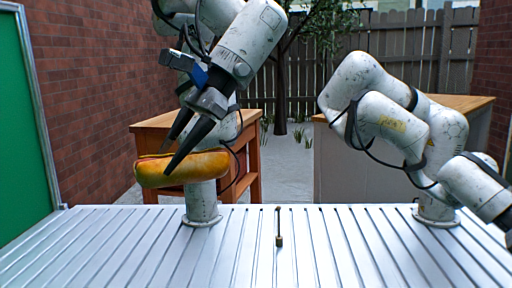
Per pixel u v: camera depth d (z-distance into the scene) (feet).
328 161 6.497
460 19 19.042
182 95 3.141
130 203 10.348
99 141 9.682
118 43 10.893
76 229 3.381
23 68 3.420
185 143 1.621
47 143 3.670
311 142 15.422
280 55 17.053
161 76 14.684
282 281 2.494
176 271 2.727
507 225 2.149
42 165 3.665
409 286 2.393
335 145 6.315
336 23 15.123
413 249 2.815
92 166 9.309
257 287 2.442
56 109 7.875
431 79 20.128
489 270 2.516
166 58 1.587
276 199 10.179
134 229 3.334
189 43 1.647
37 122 3.575
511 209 2.156
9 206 3.211
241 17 1.730
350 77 2.771
